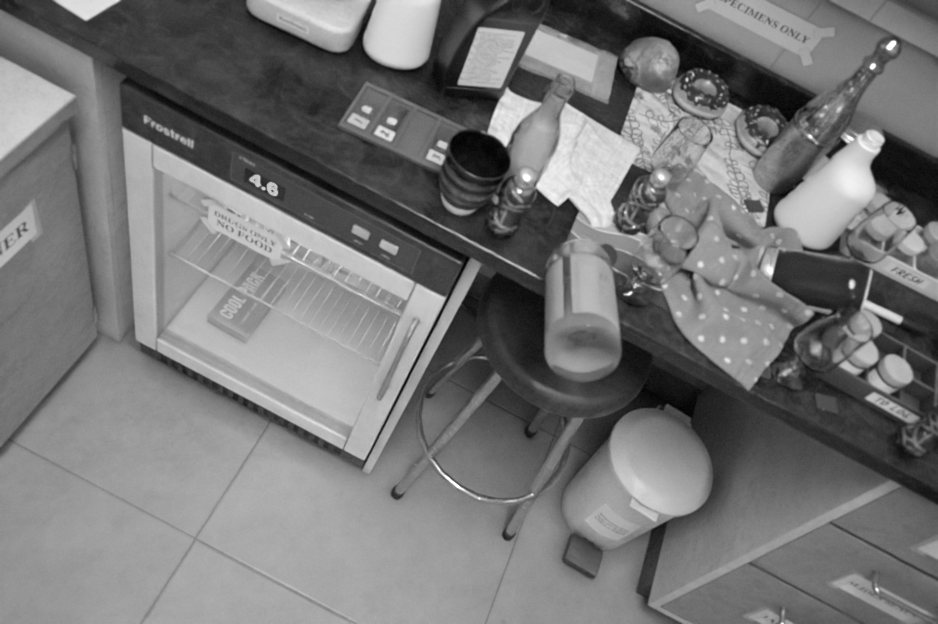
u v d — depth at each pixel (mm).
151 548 1561
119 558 1536
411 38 1150
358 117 1121
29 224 1217
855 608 1401
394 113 1147
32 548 1504
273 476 1705
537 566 1761
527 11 1094
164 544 1572
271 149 1081
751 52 1361
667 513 1560
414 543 1712
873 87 1325
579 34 1386
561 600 1735
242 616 1541
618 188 1199
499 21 1100
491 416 1932
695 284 1101
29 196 1181
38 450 1601
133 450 1652
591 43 1382
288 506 1679
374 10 1151
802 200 1199
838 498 1224
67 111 1146
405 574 1671
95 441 1641
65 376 1696
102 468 1616
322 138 1088
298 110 1103
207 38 1129
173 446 1680
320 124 1101
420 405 1658
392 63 1183
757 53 1358
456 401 1928
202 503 1634
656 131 1299
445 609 1655
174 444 1683
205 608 1531
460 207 1050
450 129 1162
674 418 1675
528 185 997
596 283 940
